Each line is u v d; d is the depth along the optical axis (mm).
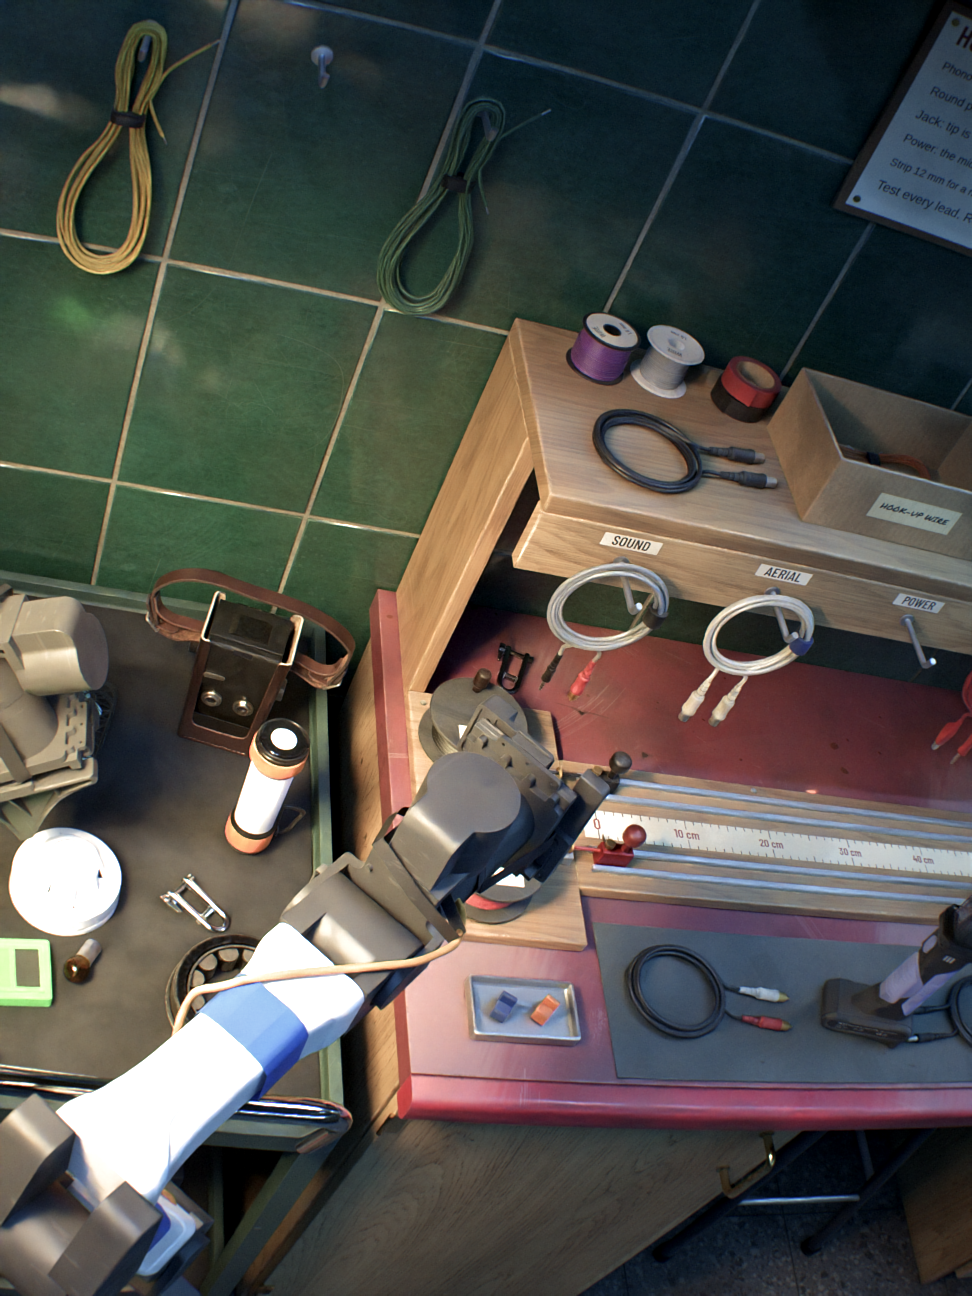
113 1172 643
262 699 1326
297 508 1416
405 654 1436
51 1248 653
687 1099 1204
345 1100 1356
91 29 1005
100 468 1351
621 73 1082
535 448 1147
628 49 1065
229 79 1055
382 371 1297
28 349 1234
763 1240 2059
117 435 1322
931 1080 1300
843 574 1195
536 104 1099
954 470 1301
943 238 1217
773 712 1592
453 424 1353
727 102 1108
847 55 1077
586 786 891
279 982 744
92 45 1016
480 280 1229
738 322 1286
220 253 1181
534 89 1088
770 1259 2038
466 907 1241
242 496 1397
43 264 1168
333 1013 745
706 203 1184
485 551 1269
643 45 1063
